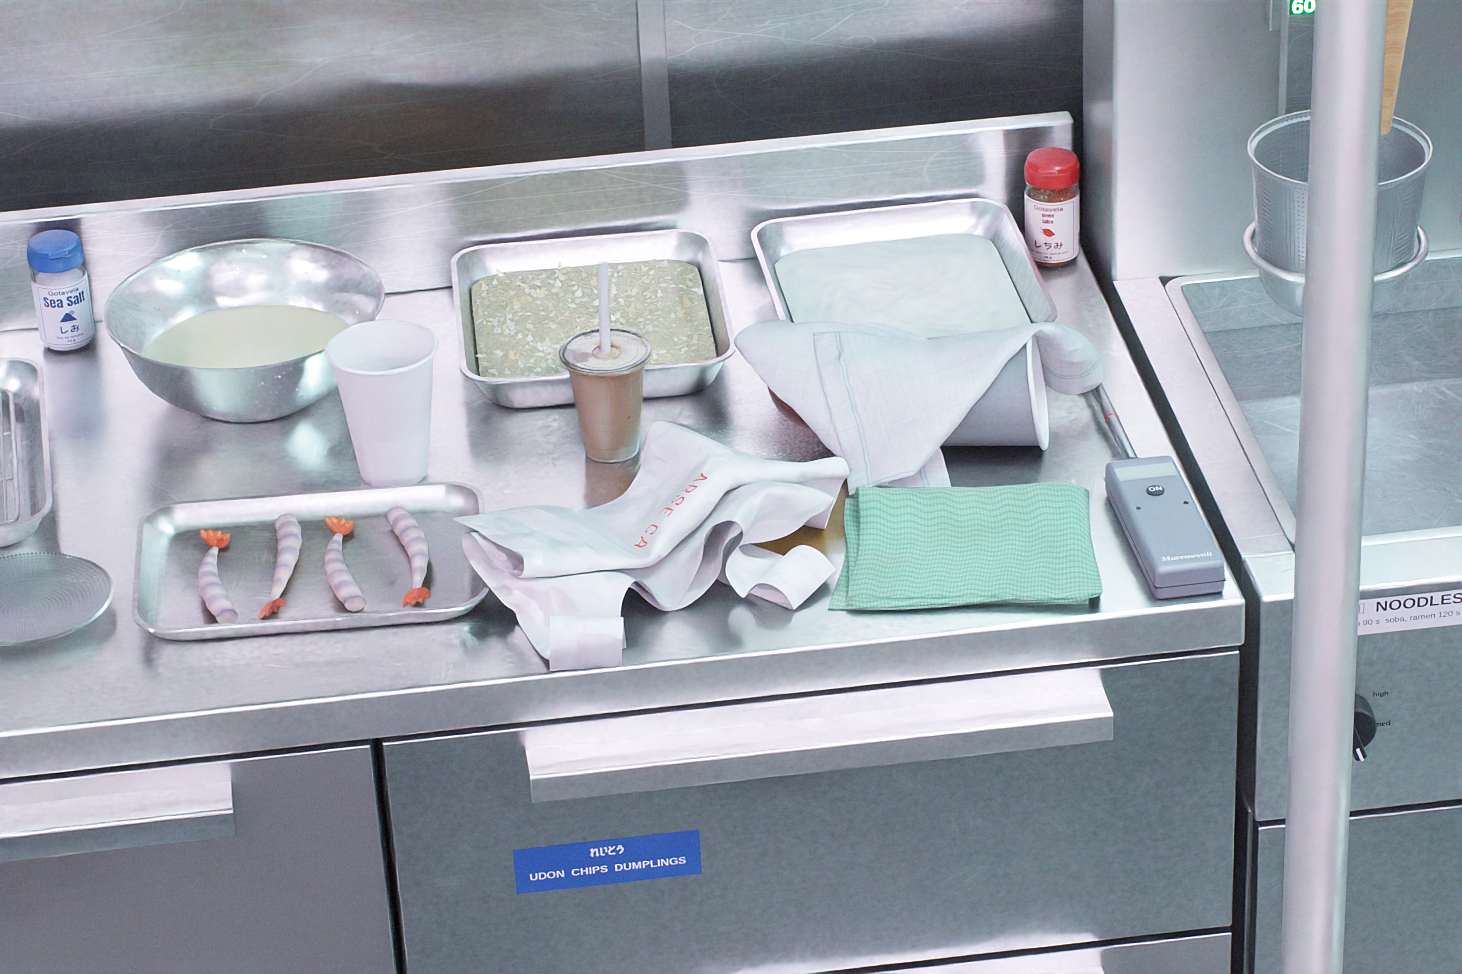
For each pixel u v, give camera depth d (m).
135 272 3.191
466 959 2.955
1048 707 2.882
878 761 2.867
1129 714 2.917
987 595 2.881
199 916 2.903
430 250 3.298
